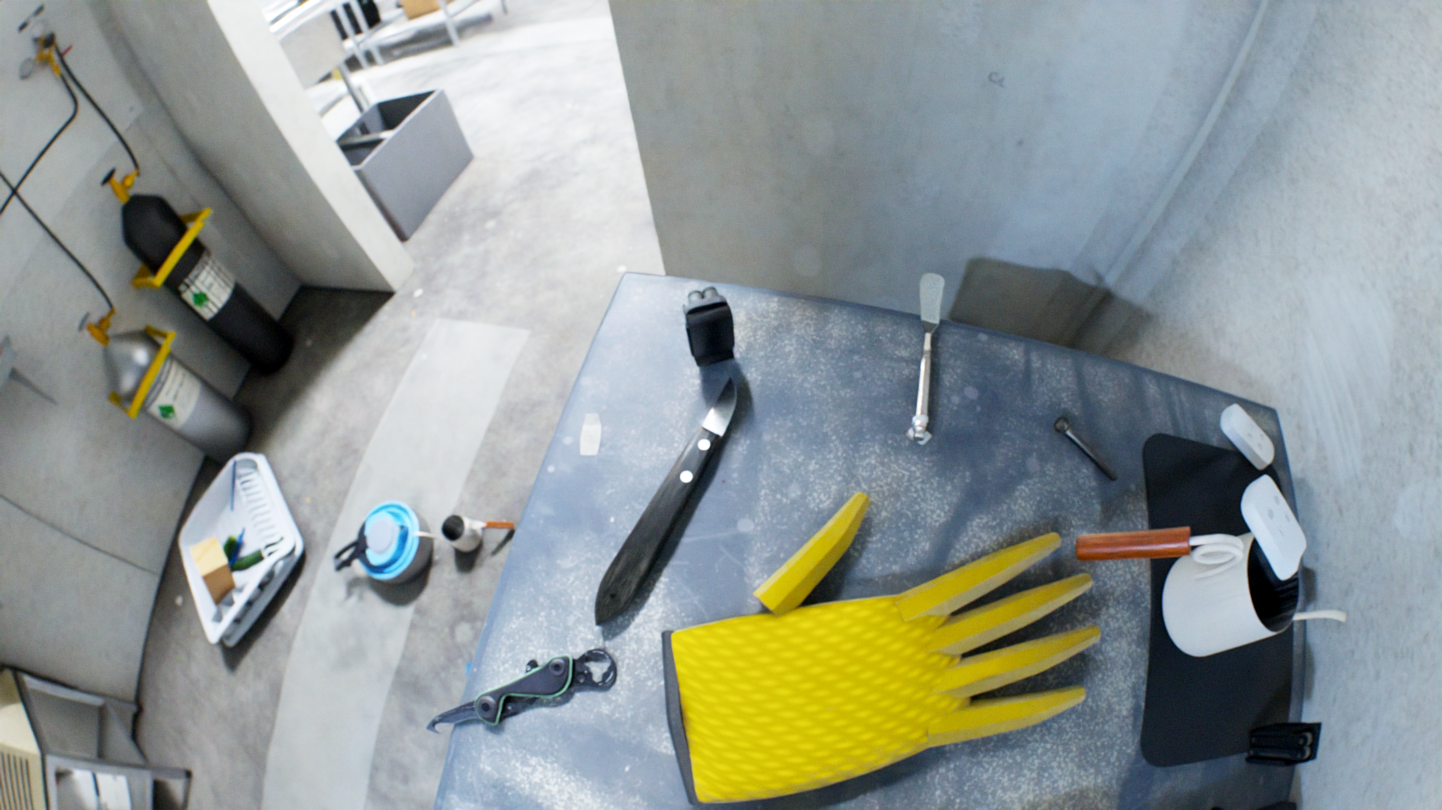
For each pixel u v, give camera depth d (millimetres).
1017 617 221
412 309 1372
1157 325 613
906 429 304
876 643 225
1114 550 213
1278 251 337
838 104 649
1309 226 277
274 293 1393
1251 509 169
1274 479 251
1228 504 250
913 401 313
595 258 1397
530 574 276
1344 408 238
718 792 200
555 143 1735
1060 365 319
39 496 503
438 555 1008
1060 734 208
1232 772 163
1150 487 265
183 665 839
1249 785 152
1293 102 254
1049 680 224
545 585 272
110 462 789
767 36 578
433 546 1019
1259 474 255
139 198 673
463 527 1035
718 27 579
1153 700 202
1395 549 145
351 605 953
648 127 760
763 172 797
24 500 442
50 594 495
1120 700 210
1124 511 264
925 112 619
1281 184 313
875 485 288
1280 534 156
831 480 292
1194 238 511
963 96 576
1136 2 350
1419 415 134
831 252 922
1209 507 252
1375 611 151
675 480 287
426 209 1582
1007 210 719
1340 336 244
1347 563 204
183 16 465
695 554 277
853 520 260
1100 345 796
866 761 200
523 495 1068
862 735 204
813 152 737
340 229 1164
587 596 268
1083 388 308
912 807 201
